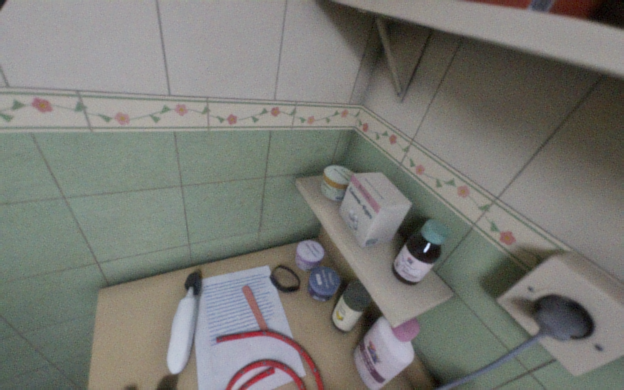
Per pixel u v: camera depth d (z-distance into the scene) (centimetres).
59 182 34.7
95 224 40.8
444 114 35.5
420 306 35.0
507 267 31.5
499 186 30.9
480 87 31.1
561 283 24.1
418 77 38.2
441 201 37.9
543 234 27.9
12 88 27.1
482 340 35.6
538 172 27.5
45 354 54.1
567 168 25.5
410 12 21.4
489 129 30.9
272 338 47.8
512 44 15.8
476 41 30.8
